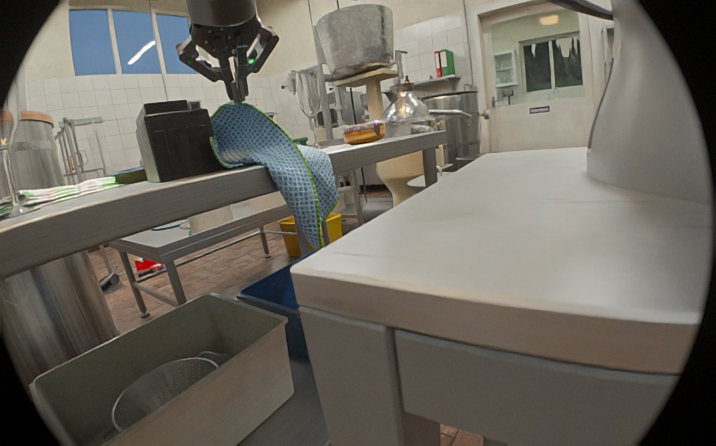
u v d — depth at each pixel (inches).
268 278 41.03
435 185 8.84
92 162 143.36
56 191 18.34
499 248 3.95
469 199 6.67
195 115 16.47
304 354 33.73
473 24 141.67
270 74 226.52
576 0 5.74
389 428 4.29
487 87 153.65
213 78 15.18
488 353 3.20
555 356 2.71
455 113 63.23
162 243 54.96
